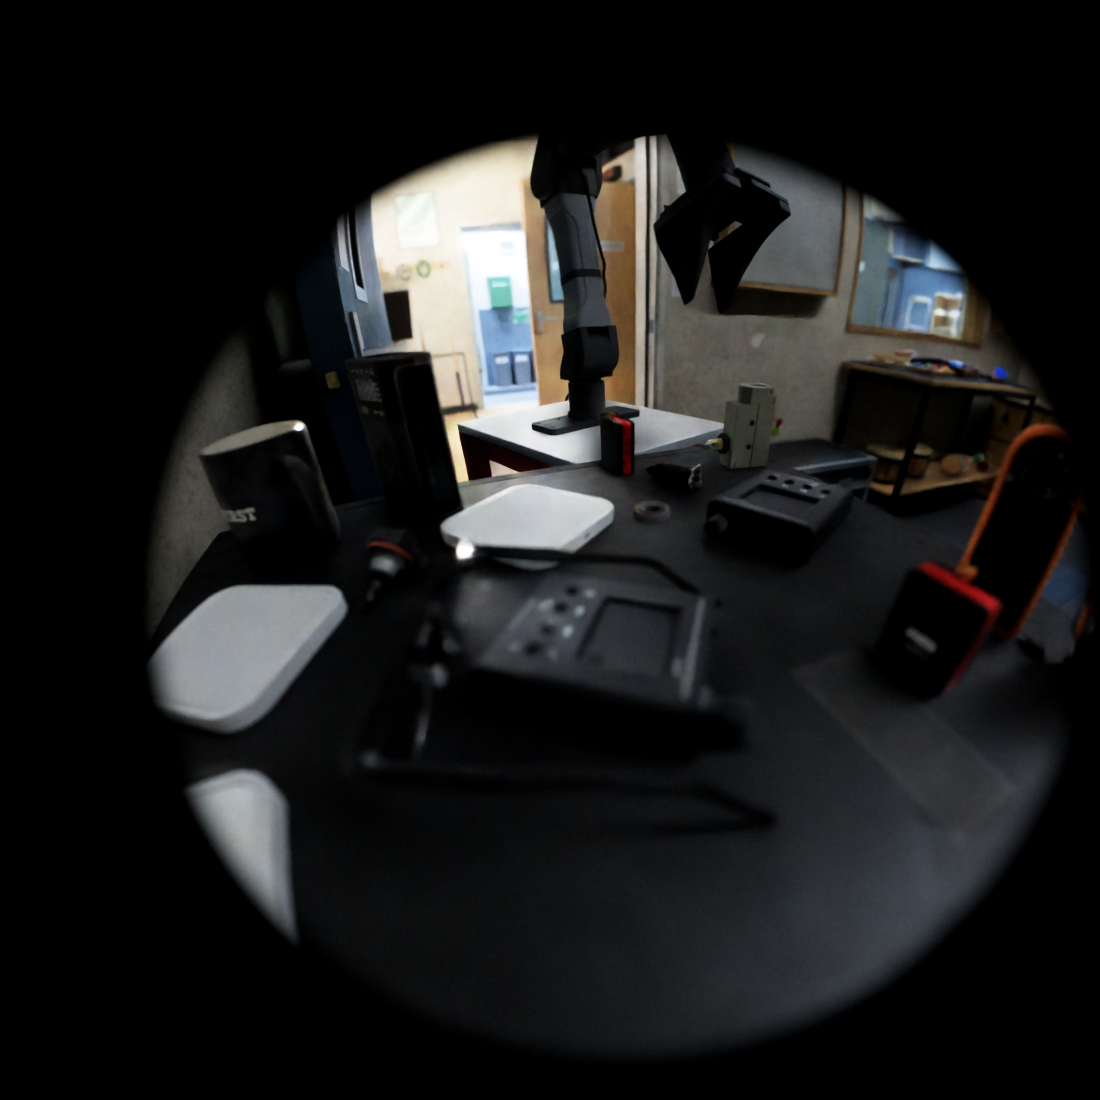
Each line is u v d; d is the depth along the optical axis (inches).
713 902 4.85
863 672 7.98
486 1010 3.87
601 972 4.25
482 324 243.73
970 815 5.47
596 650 7.28
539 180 20.10
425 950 4.36
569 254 22.03
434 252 158.72
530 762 6.54
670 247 15.38
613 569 11.22
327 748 6.67
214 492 9.90
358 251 24.56
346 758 4.59
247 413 19.52
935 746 6.51
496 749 6.74
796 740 6.78
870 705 7.31
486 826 5.69
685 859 5.31
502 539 11.70
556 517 12.84
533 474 17.48
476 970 4.22
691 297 15.61
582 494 14.26
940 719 6.96
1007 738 6.49
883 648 8.25
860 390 83.86
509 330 251.72
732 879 5.07
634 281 125.84
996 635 8.73
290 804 5.79
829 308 70.33
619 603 8.40
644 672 6.83
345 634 9.13
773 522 11.33
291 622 8.73
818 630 9.05
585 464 18.44
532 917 4.74
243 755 6.43
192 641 8.17
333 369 18.72
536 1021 3.80
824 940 4.39
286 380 26.55
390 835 5.52
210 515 14.74
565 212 20.77
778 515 11.34
